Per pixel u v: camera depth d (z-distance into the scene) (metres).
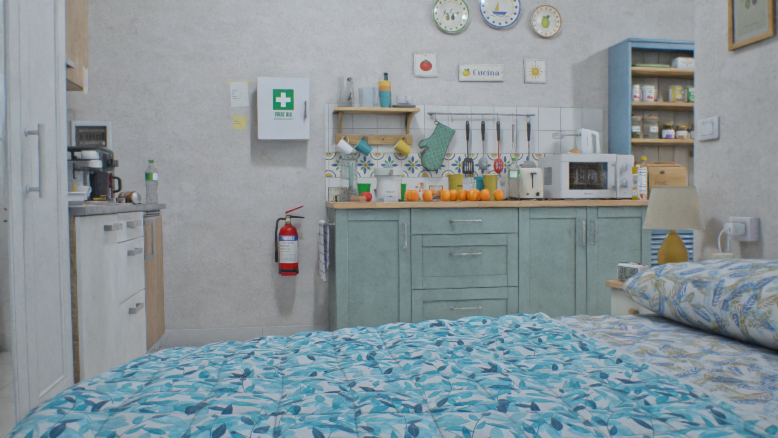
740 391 1.136
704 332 1.634
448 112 4.017
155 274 3.424
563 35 4.127
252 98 3.839
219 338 3.851
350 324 3.381
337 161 3.920
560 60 4.130
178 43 3.761
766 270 1.503
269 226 3.882
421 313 3.432
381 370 1.260
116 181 3.735
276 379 1.183
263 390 1.099
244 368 1.249
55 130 2.044
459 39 4.021
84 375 2.174
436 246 3.437
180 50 3.764
